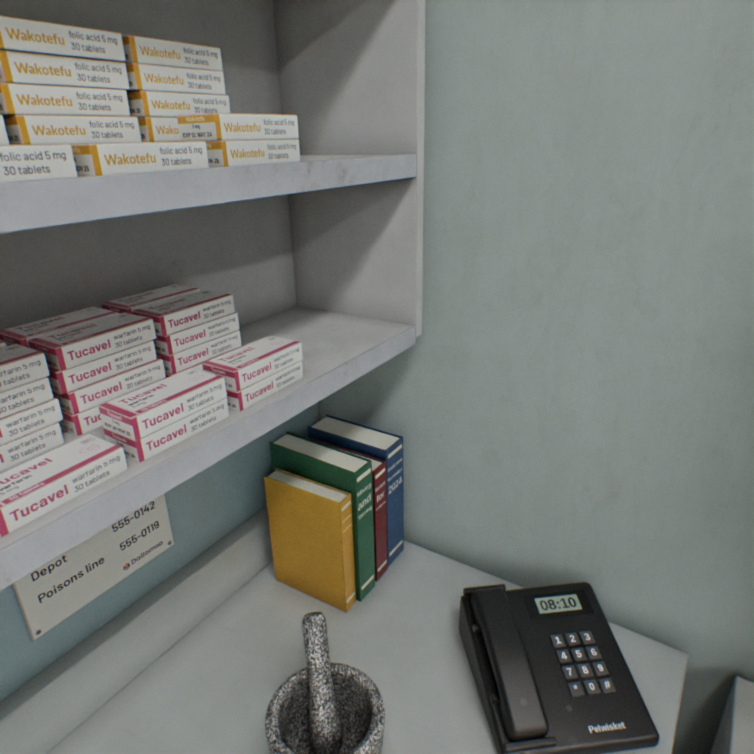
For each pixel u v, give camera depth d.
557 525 0.851
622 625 0.848
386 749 0.666
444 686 0.741
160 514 0.769
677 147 0.608
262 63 0.750
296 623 0.843
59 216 0.359
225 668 0.774
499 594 0.755
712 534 0.727
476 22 0.676
